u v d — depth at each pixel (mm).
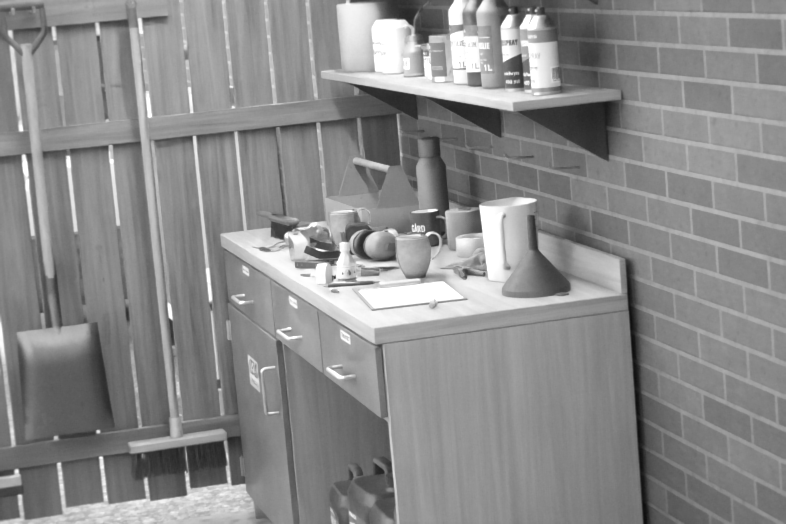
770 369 3973
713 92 4072
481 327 4529
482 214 4902
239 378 6188
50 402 6083
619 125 4589
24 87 6067
